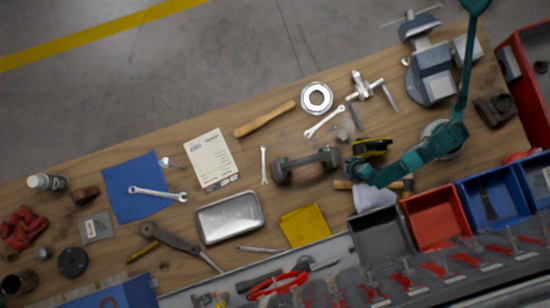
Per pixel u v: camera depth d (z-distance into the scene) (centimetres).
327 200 198.7
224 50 298.5
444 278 109.7
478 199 156.1
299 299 119.7
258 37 298.0
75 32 304.2
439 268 121.2
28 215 201.8
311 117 201.7
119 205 202.9
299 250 169.9
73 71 302.4
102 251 202.0
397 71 201.3
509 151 196.4
